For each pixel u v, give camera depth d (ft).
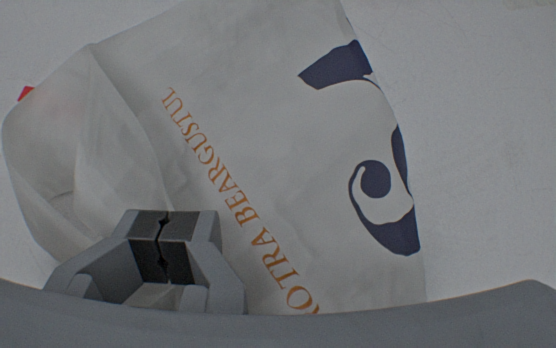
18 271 0.470
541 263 0.493
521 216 0.518
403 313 0.172
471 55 0.606
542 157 0.551
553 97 0.595
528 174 0.540
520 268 0.492
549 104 0.588
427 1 0.641
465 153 0.547
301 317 0.177
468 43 0.615
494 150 0.550
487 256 0.499
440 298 0.481
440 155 0.544
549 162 0.549
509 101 0.581
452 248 0.503
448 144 0.550
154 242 0.283
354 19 0.614
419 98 0.572
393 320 0.168
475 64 0.600
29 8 0.637
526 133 0.564
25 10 0.636
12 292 0.167
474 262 0.496
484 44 0.618
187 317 0.175
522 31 0.644
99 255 0.253
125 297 0.285
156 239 0.287
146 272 0.301
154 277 0.304
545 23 0.668
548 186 0.535
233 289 0.225
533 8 0.680
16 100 0.561
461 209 0.520
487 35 0.627
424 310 0.172
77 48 0.592
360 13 0.619
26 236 0.489
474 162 0.543
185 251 0.286
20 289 0.173
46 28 0.612
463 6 0.647
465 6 0.648
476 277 0.489
